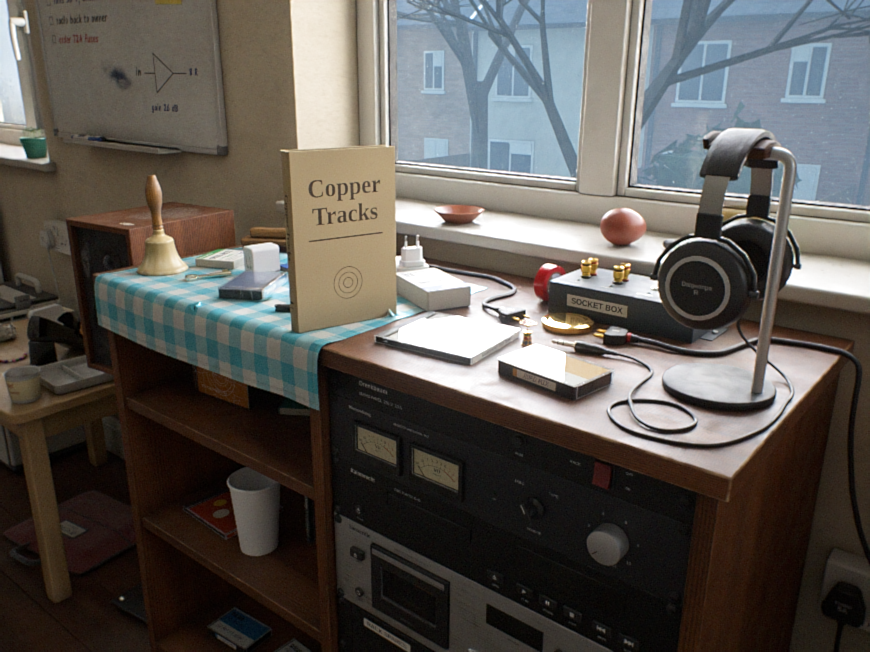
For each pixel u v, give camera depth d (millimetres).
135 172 2019
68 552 1939
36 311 1991
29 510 2162
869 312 953
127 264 1432
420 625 978
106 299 1241
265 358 1004
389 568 990
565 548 801
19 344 2001
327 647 1110
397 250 1488
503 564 864
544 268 1115
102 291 1245
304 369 954
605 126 1345
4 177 2533
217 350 1069
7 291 2411
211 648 1481
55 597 1777
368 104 1684
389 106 1683
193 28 1701
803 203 1198
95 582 1859
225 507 1425
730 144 713
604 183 1373
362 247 1004
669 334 976
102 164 2116
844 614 1038
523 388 821
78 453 2484
